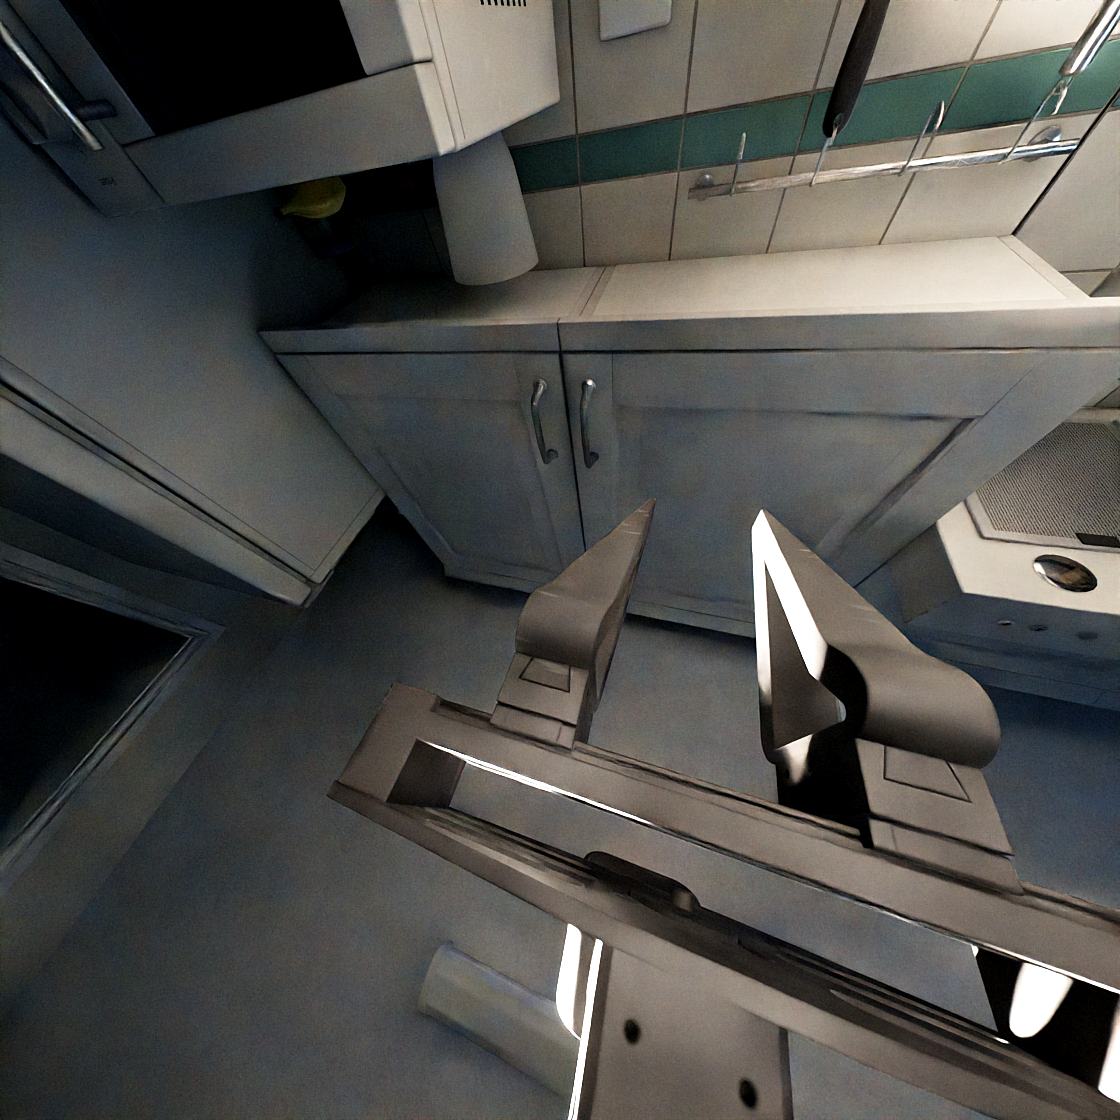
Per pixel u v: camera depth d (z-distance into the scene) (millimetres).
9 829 818
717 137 461
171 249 468
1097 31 315
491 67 308
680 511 642
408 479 810
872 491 499
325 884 894
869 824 57
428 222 631
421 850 906
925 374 363
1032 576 450
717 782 899
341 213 657
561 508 734
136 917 911
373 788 69
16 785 1161
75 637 1500
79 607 1602
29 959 859
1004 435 390
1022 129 396
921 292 412
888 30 371
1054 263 471
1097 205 424
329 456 735
